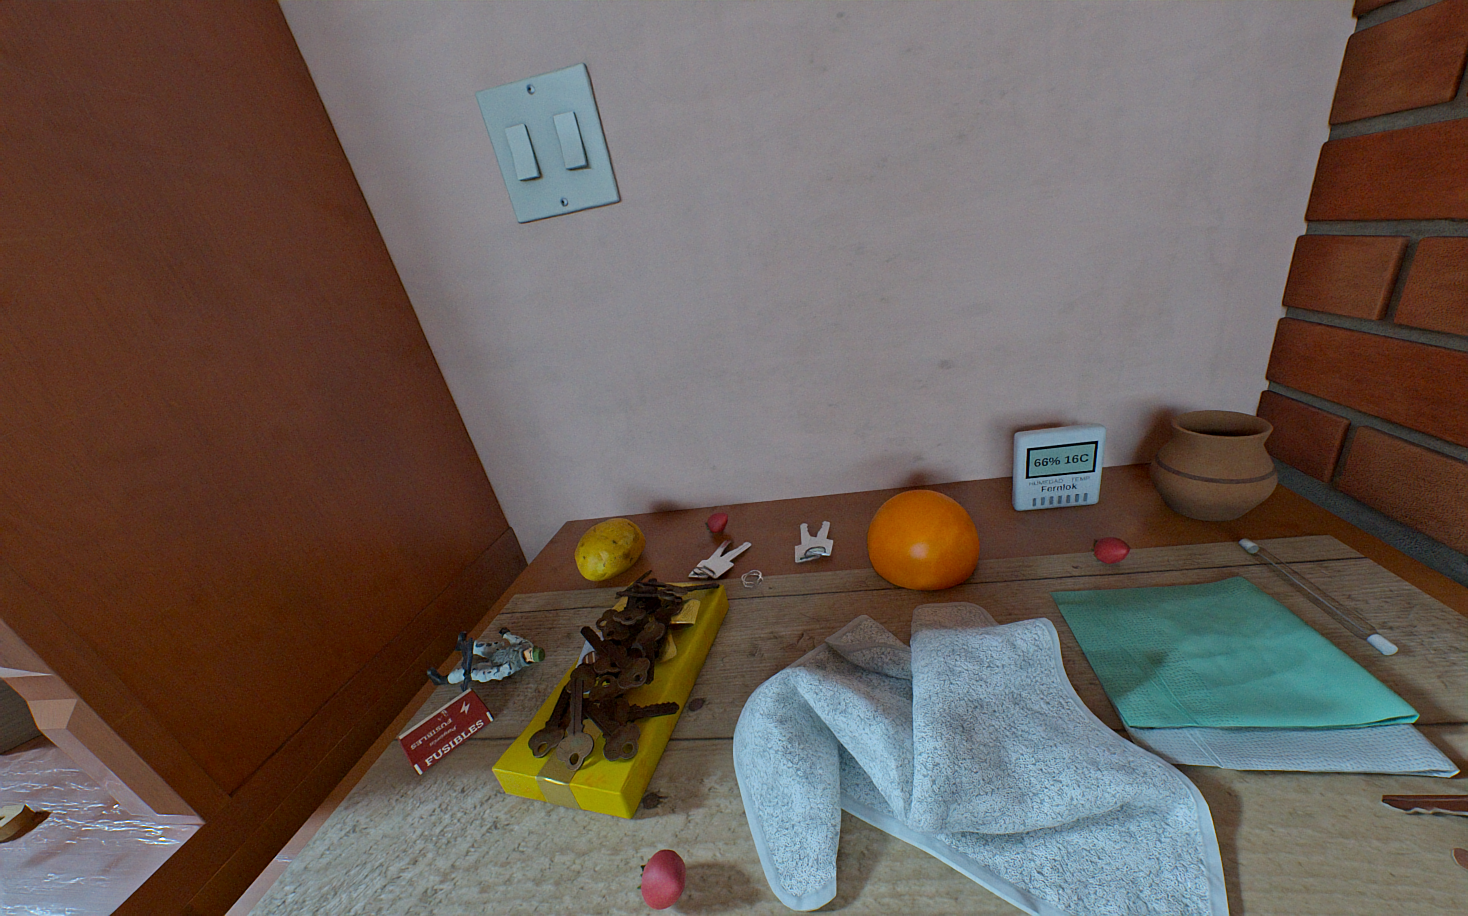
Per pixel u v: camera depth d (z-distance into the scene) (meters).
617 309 0.559
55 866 0.344
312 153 0.488
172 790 0.338
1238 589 0.368
